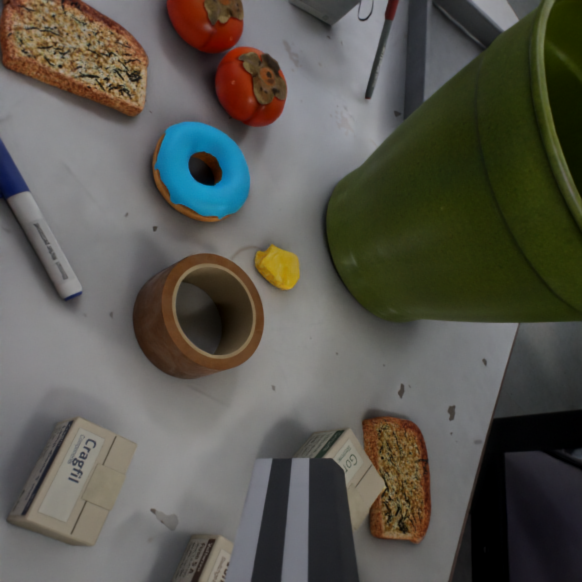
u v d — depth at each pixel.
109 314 0.517
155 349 0.513
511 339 0.894
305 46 0.775
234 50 0.637
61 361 0.483
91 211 0.532
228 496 0.543
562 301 0.534
